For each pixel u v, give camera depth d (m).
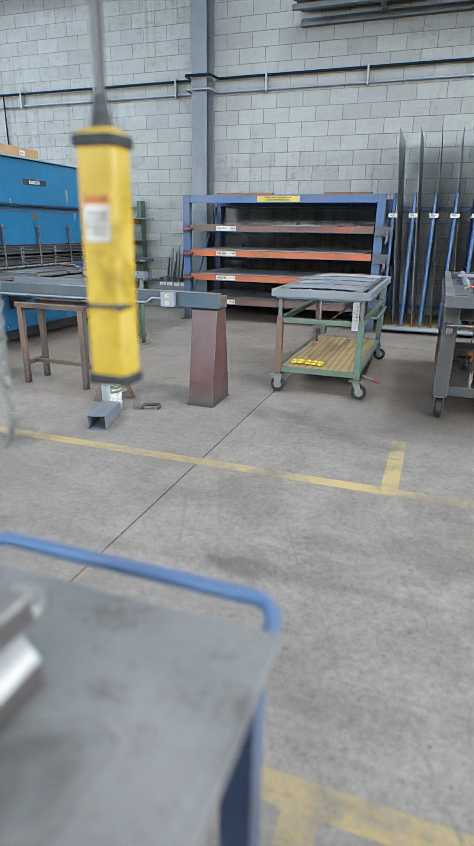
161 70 8.741
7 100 9.806
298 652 1.801
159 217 9.529
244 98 8.454
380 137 7.993
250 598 0.839
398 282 8.155
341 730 1.522
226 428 3.812
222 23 8.227
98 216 0.930
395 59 7.629
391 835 1.259
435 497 2.865
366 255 7.251
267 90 8.276
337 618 1.962
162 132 9.047
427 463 3.285
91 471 3.111
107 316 0.986
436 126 7.714
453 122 7.631
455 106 7.564
